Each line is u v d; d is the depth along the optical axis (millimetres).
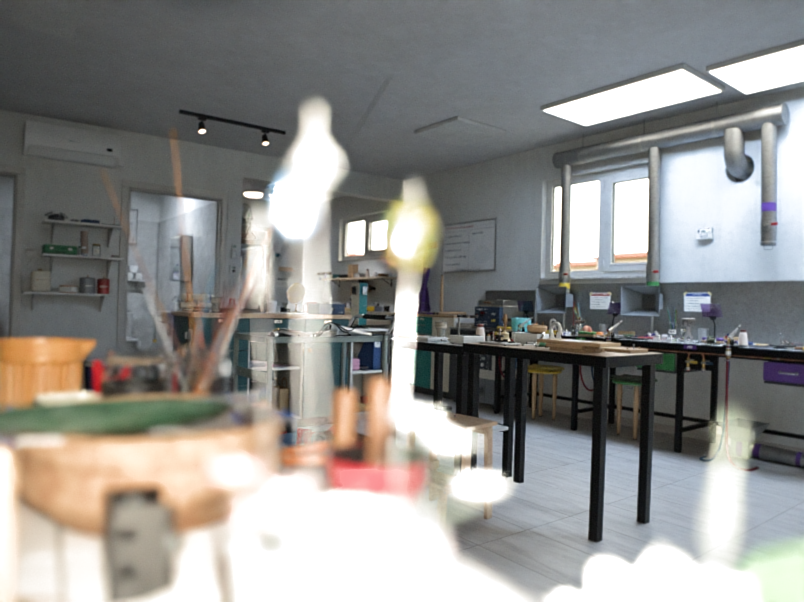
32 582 475
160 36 3634
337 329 3142
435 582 302
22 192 5195
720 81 4082
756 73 3815
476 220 6687
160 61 4027
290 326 4593
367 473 517
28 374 949
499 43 3641
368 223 8534
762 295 4271
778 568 240
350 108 4957
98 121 5429
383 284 8117
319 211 9588
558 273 5579
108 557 444
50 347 960
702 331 4518
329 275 9279
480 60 3907
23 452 550
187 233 7475
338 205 9120
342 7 3243
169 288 8040
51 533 579
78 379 1018
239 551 297
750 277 4357
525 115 5005
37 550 537
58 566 508
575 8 3169
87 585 476
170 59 3991
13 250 5169
